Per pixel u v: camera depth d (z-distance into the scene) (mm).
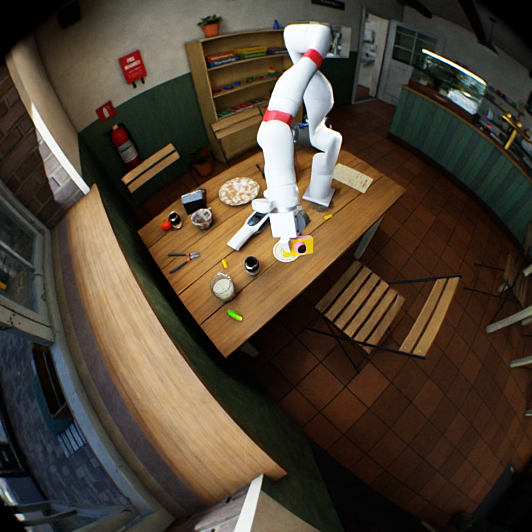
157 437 338
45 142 372
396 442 1087
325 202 931
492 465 734
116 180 1648
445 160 1974
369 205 939
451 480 820
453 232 1758
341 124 2592
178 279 825
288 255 581
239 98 1865
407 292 1533
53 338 391
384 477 976
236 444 337
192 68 1236
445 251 1669
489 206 1785
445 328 1388
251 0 792
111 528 123
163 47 913
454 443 983
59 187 552
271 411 924
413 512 756
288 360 1390
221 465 317
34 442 911
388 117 2812
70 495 715
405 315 1461
